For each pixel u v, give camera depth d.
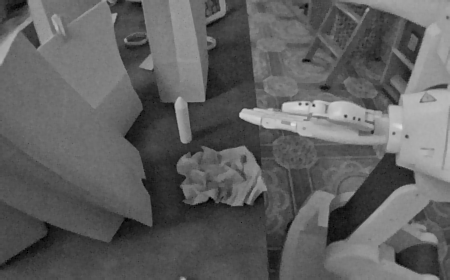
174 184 0.415
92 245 0.345
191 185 0.388
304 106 0.263
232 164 0.430
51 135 0.229
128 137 0.484
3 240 0.296
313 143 1.745
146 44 0.721
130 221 0.372
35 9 0.464
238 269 0.325
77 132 0.275
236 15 0.837
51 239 0.346
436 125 0.247
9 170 0.207
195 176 0.412
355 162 1.629
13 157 0.193
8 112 0.183
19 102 0.201
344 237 0.667
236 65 0.634
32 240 0.335
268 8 3.294
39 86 0.239
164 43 0.466
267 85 2.173
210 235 0.358
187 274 0.321
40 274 0.308
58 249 0.337
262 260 0.332
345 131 0.292
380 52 2.446
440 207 1.360
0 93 0.180
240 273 0.321
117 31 0.792
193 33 0.447
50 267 0.317
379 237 0.605
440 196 0.412
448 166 0.246
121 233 0.359
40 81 0.244
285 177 1.573
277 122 0.331
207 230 0.363
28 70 0.229
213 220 0.373
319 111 0.256
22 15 3.938
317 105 0.258
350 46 1.879
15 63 0.211
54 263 0.322
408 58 1.714
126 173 0.341
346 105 0.249
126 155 0.368
